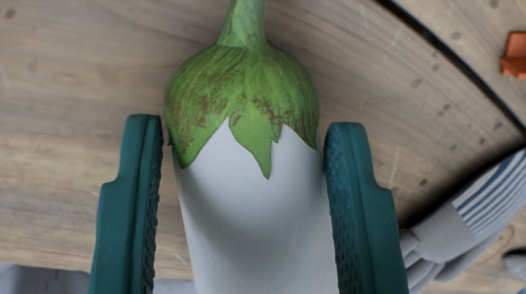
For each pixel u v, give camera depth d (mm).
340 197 116
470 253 301
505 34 131
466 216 225
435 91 159
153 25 107
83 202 167
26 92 110
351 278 108
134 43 110
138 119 106
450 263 323
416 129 180
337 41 129
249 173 108
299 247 133
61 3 87
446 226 230
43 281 377
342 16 119
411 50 137
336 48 132
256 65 95
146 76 123
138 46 112
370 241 104
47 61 103
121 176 100
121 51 111
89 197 165
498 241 335
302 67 105
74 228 179
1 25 84
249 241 126
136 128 105
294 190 118
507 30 129
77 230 181
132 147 103
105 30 102
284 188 115
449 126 182
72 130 132
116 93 125
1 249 173
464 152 204
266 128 99
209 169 109
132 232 95
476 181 210
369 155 114
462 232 237
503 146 206
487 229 242
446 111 172
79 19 95
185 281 502
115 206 96
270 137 101
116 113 133
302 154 113
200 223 128
